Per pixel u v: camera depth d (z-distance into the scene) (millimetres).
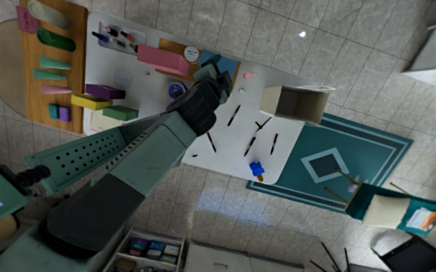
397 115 1571
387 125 1603
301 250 2127
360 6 1303
